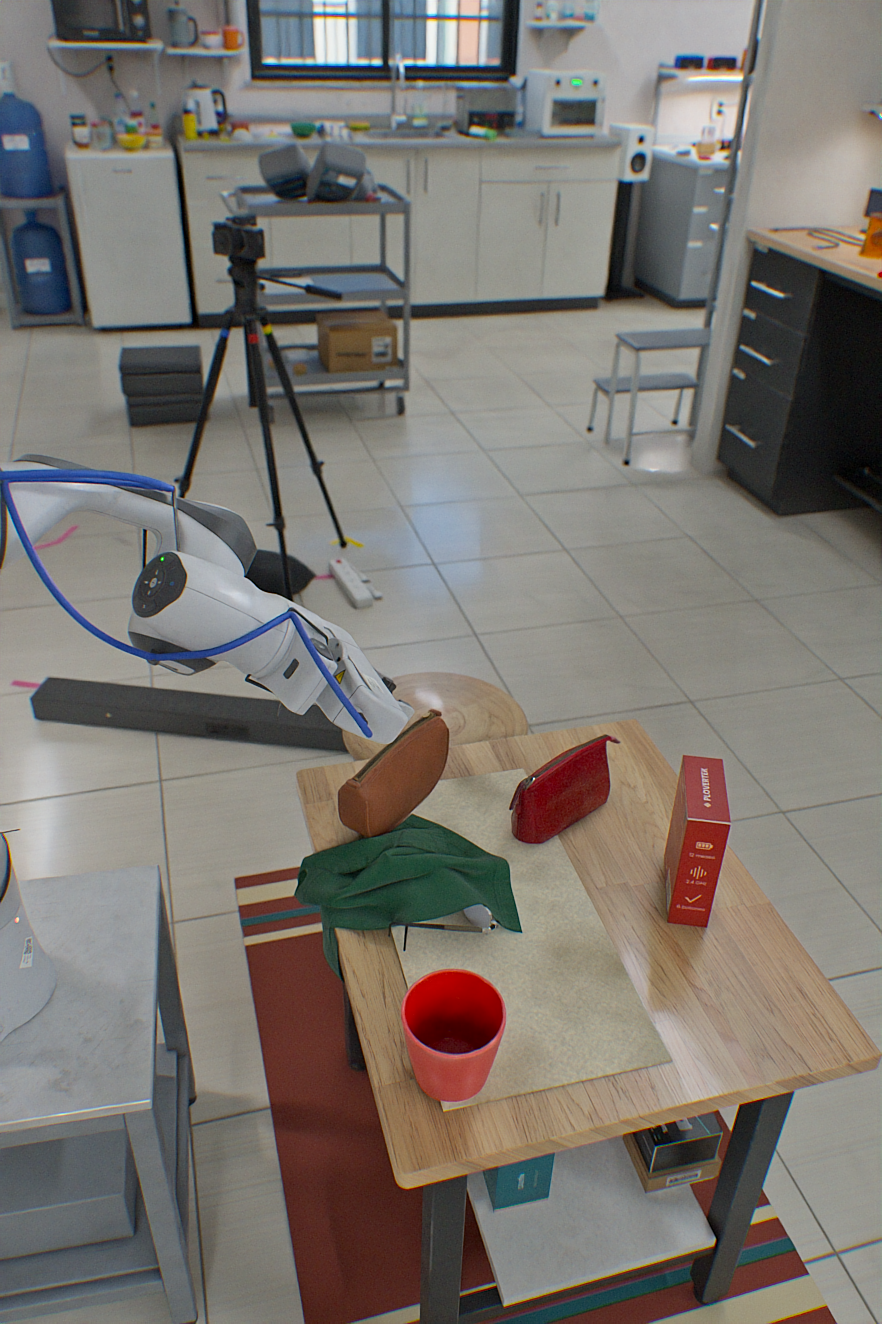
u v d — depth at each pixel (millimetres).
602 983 1199
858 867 2246
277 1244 1544
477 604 3163
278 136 5351
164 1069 1615
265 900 2113
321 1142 1675
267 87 5542
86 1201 1337
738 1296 1492
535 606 3161
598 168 5648
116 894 1424
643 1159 1429
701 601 3212
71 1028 1240
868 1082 1801
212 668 2835
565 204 5701
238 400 4647
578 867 1361
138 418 4315
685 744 2598
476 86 5435
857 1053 1132
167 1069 1615
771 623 3110
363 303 5689
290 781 2440
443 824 1420
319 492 3829
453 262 5703
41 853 2220
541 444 4288
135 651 1013
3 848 1154
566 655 2932
